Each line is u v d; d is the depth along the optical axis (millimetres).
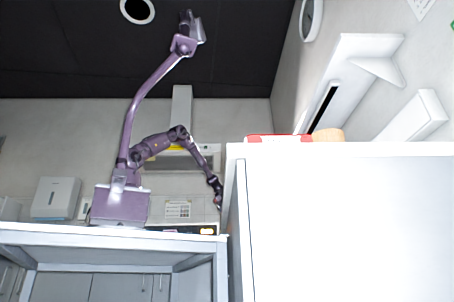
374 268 490
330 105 1144
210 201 2350
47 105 2815
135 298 1434
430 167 593
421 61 793
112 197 852
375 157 602
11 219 2076
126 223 836
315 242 510
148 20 2104
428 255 504
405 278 484
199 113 2814
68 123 2714
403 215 539
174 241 698
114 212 834
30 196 2340
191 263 916
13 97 2833
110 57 2415
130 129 852
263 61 2493
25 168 2465
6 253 670
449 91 700
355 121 1164
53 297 1427
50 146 2582
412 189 567
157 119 2764
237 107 2865
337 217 534
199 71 2582
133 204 867
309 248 504
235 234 627
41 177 2279
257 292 467
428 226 530
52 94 2813
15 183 2394
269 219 529
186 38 712
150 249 669
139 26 2155
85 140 2624
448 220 537
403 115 809
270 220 528
